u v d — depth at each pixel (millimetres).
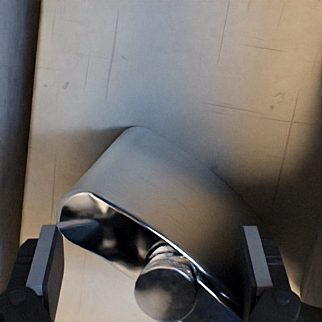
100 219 219
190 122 301
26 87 338
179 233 226
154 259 215
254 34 283
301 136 293
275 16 279
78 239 223
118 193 225
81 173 318
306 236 308
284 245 311
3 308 186
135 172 249
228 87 292
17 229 372
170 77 296
